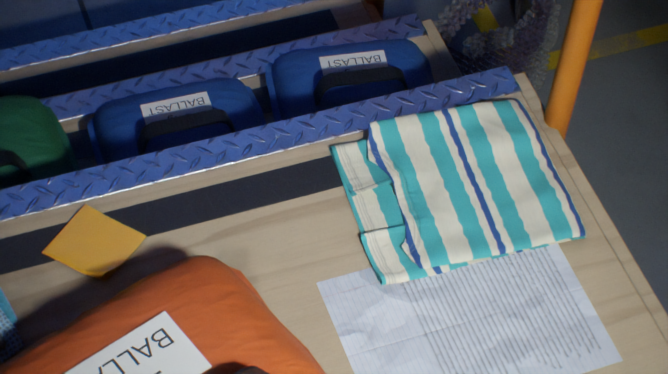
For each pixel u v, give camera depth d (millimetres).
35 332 1569
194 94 1922
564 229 1670
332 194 1706
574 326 1605
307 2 2384
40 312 1585
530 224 1680
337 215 1687
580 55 1683
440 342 1584
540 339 1592
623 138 2454
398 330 1591
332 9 2378
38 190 1688
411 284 1630
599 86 2528
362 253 1655
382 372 1556
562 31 2608
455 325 1598
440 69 2073
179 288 1470
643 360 1581
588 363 1575
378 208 1694
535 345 1587
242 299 1473
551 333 1597
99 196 1687
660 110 2498
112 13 2586
